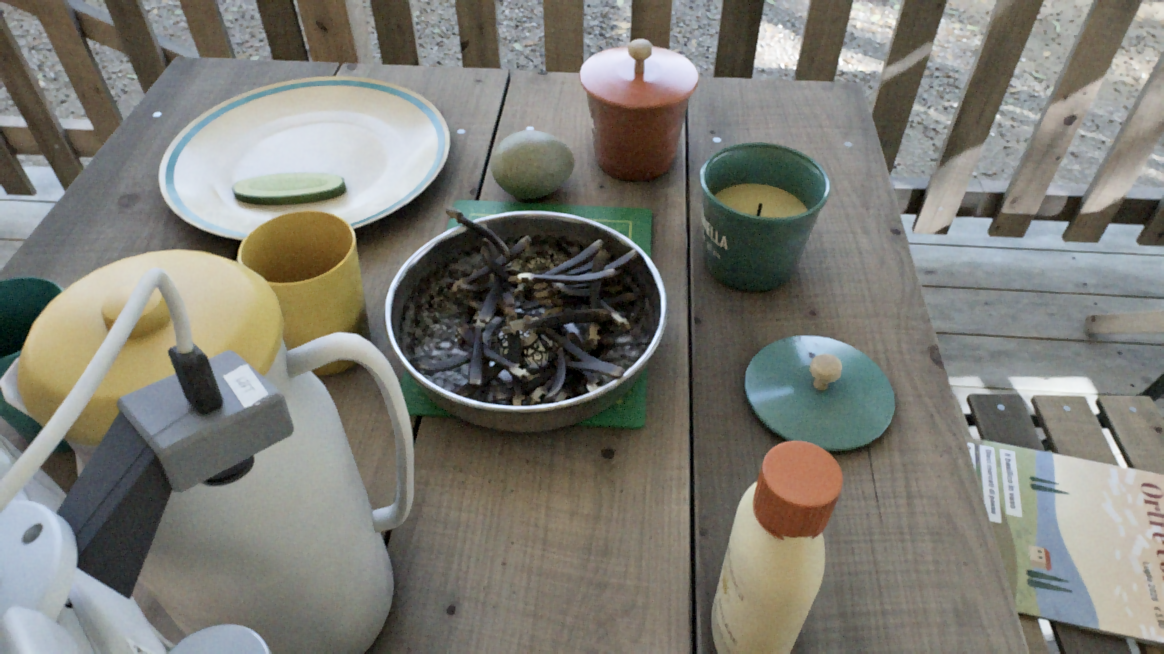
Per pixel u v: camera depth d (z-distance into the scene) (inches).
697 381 23.63
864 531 20.35
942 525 20.46
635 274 24.83
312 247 23.45
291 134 31.84
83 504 9.00
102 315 11.86
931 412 22.86
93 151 70.36
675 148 29.81
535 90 34.38
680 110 28.27
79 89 65.11
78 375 11.47
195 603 14.36
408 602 19.11
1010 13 55.09
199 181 29.33
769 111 33.26
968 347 64.39
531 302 24.92
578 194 29.57
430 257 24.76
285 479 13.49
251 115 32.14
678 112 28.22
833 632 18.62
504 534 20.31
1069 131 61.09
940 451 21.97
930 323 25.19
